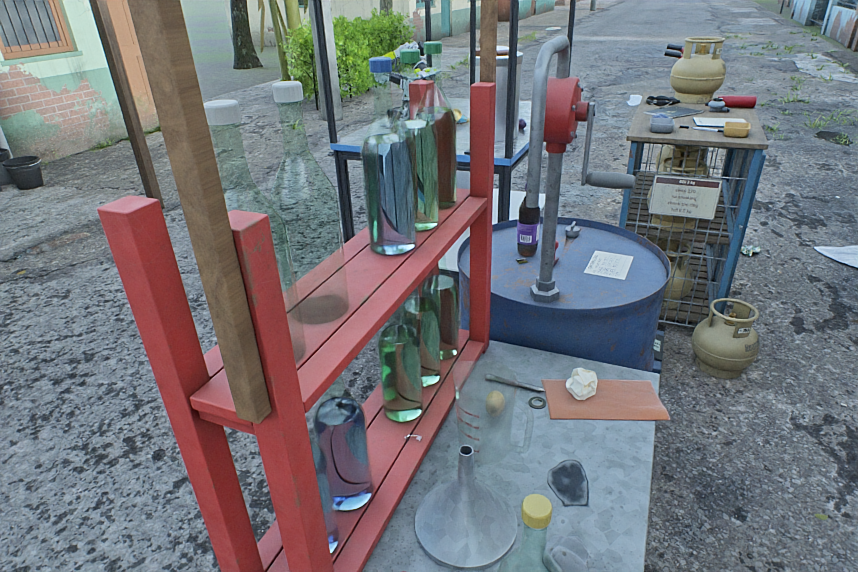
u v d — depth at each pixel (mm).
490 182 1150
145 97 6881
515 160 2569
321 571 714
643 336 1406
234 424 624
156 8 370
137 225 525
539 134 985
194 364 624
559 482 999
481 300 1276
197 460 673
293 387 582
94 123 6237
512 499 971
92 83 6142
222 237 459
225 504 717
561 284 1436
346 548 858
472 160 1126
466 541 858
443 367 1249
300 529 656
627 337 1366
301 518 644
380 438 1062
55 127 5847
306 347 697
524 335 1368
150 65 394
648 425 1118
